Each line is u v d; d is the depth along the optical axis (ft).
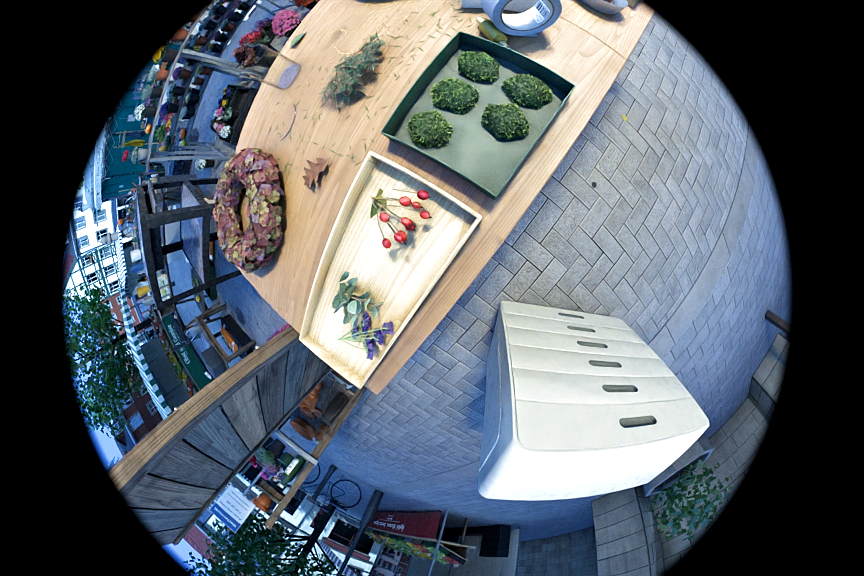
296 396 3.022
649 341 3.015
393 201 0.971
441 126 0.733
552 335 2.529
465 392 4.705
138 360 7.162
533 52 0.488
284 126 0.942
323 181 1.036
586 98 0.525
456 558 6.270
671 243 2.233
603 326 2.776
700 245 1.882
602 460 0.973
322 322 1.401
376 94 0.775
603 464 0.989
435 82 0.688
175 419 0.558
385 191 0.961
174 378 14.000
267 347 1.510
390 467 7.770
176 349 8.008
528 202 0.831
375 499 9.716
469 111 0.723
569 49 0.406
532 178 0.784
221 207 1.111
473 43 0.515
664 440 0.757
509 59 0.527
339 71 0.674
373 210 0.914
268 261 1.289
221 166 4.307
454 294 1.088
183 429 0.574
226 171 0.929
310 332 1.485
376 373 1.465
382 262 1.107
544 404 1.469
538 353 2.163
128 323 6.915
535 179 0.781
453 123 0.765
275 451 2.660
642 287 2.756
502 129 0.685
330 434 3.484
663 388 1.285
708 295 2.043
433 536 7.443
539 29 0.367
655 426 0.923
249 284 5.651
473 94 0.652
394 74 0.705
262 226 1.068
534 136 0.695
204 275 2.747
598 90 0.476
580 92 0.521
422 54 0.626
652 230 2.343
